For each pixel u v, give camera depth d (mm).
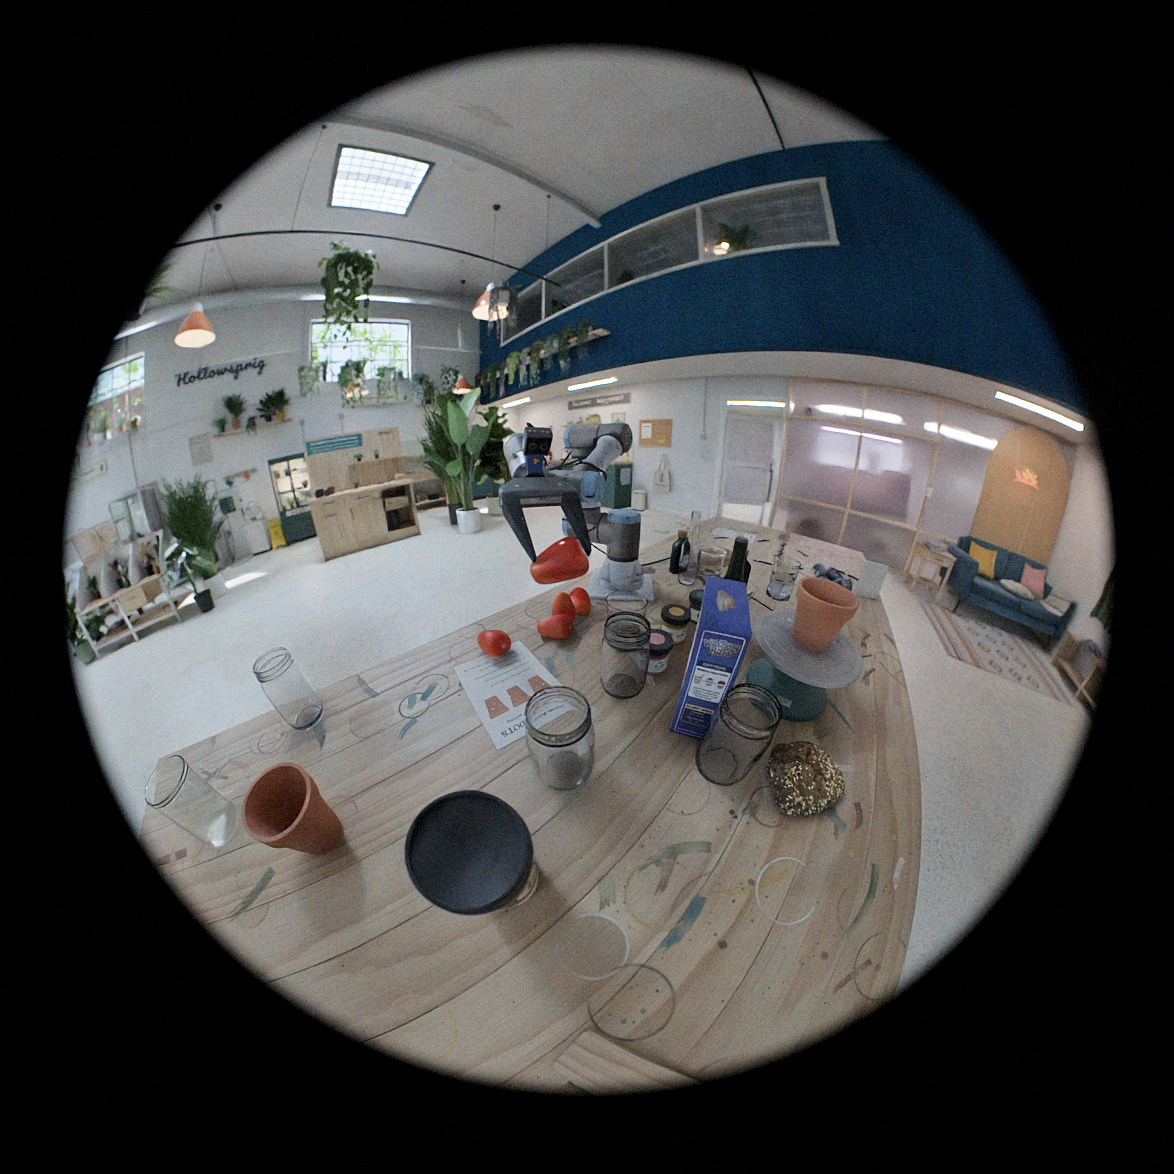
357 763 278
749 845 206
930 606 1827
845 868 144
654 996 79
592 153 1309
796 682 380
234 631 1439
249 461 2992
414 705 395
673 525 4312
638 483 5320
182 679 803
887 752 255
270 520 3491
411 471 5648
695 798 273
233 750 209
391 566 2828
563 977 100
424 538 3780
